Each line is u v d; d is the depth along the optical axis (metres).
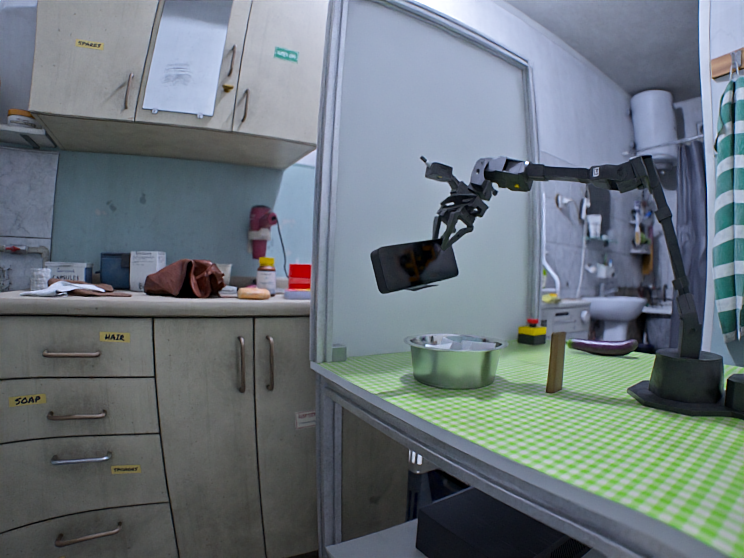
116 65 0.900
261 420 0.963
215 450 0.896
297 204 1.614
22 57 1.030
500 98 1.288
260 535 0.949
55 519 0.683
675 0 2.006
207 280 0.939
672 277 3.422
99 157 1.190
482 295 1.238
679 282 0.571
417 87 1.098
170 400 0.842
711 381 0.510
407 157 1.080
